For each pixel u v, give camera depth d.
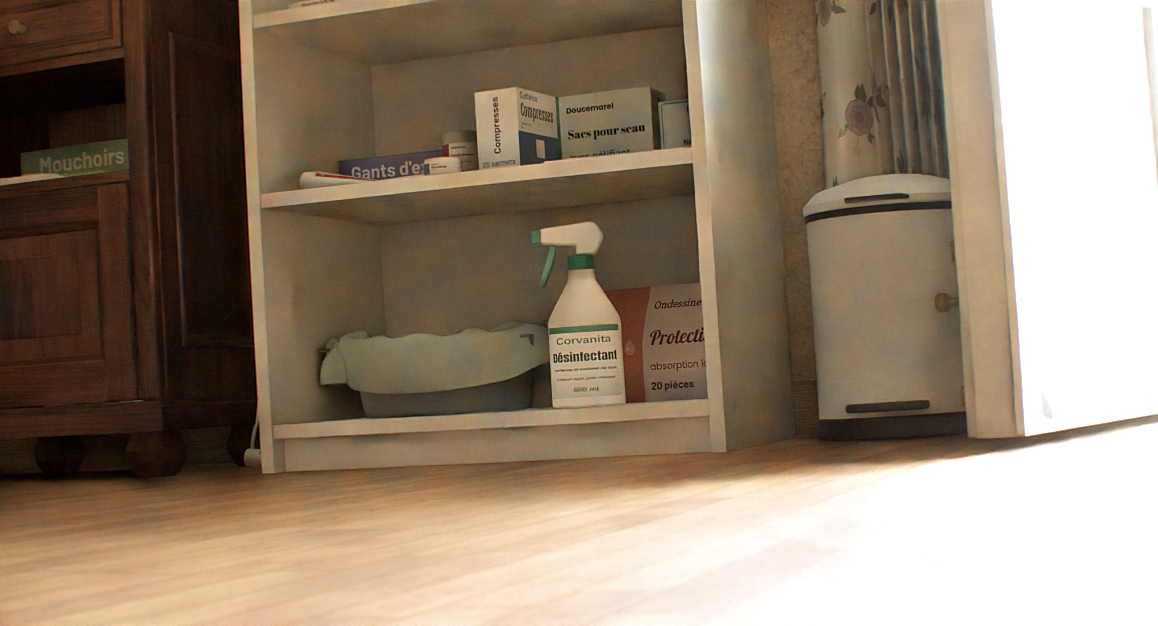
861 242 2.183
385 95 2.641
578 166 2.176
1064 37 1.939
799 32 2.464
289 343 2.361
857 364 2.186
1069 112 1.931
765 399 2.293
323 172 2.351
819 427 2.254
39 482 2.410
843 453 1.863
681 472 1.687
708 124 2.135
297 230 2.404
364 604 0.734
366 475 2.061
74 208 2.438
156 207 2.411
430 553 0.963
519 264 2.566
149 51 2.419
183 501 1.681
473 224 2.590
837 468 1.573
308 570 0.901
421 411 2.304
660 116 2.425
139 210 2.402
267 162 2.340
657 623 0.621
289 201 2.304
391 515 1.306
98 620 0.720
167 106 2.453
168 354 2.413
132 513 1.516
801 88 2.462
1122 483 1.135
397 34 2.433
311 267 2.433
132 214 2.406
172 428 2.394
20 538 1.257
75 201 2.438
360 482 1.886
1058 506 0.995
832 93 2.282
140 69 2.408
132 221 2.406
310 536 1.138
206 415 2.477
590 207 2.532
